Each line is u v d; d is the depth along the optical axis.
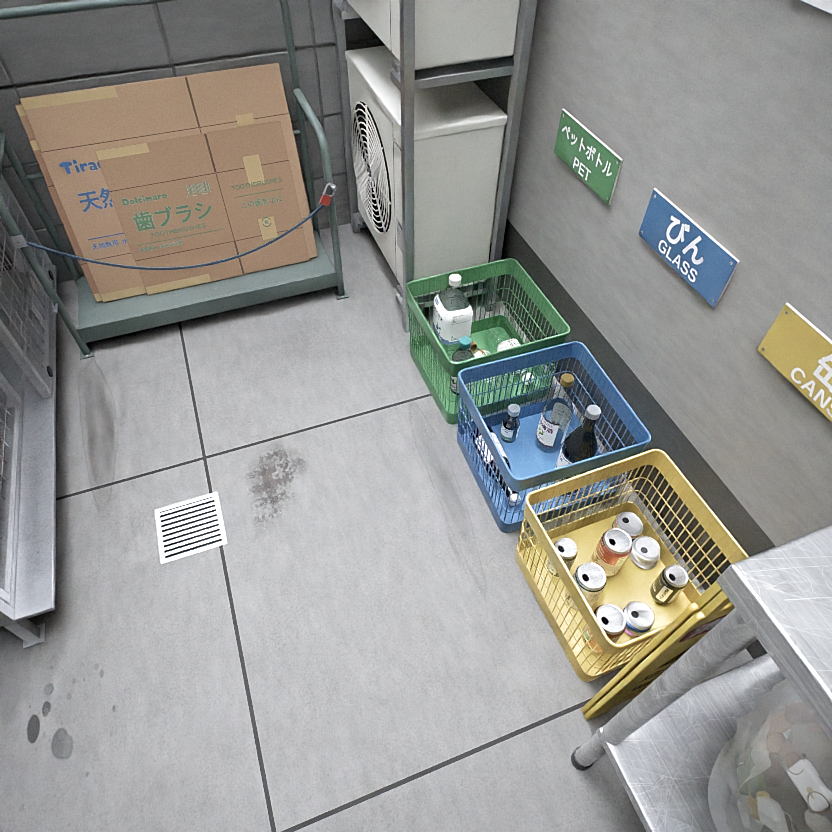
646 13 1.047
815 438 0.954
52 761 1.119
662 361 1.262
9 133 1.631
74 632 1.270
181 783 1.098
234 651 1.247
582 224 1.403
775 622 0.486
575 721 1.168
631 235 1.247
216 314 1.901
